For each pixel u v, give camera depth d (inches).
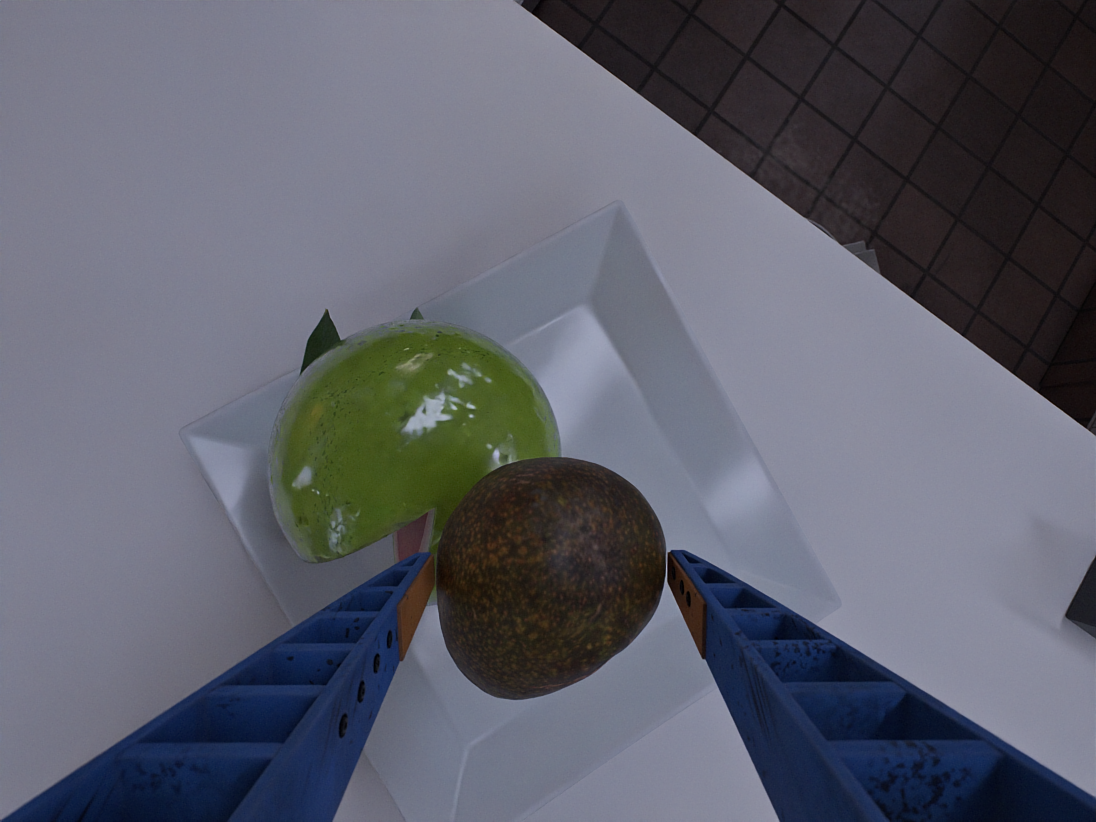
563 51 15.23
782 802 3.70
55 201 13.45
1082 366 50.32
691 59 49.87
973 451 16.42
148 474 13.50
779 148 50.67
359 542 9.05
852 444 15.93
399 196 14.52
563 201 15.08
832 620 15.66
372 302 14.33
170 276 13.72
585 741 13.70
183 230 13.80
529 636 6.00
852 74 51.90
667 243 15.42
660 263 15.38
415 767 13.22
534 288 14.12
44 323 13.32
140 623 13.36
